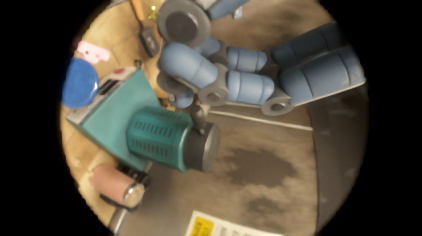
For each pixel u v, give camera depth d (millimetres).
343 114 700
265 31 752
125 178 382
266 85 64
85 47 296
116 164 487
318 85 55
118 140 349
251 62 76
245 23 752
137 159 430
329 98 816
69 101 236
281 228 447
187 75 56
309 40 63
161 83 75
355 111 667
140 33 463
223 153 670
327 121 720
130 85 358
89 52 312
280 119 776
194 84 60
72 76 232
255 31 770
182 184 589
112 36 380
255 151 663
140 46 500
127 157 388
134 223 488
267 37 774
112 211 475
